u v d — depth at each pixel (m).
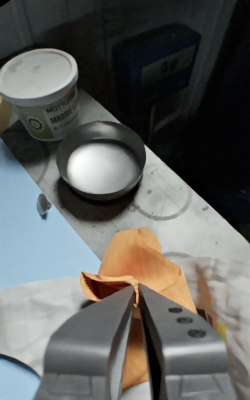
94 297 0.157
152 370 0.090
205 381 0.059
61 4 0.321
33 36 0.337
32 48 0.324
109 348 0.062
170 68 0.485
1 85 0.194
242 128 0.720
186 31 0.462
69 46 0.399
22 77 0.202
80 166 0.239
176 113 0.940
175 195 0.246
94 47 0.438
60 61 0.215
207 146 0.971
